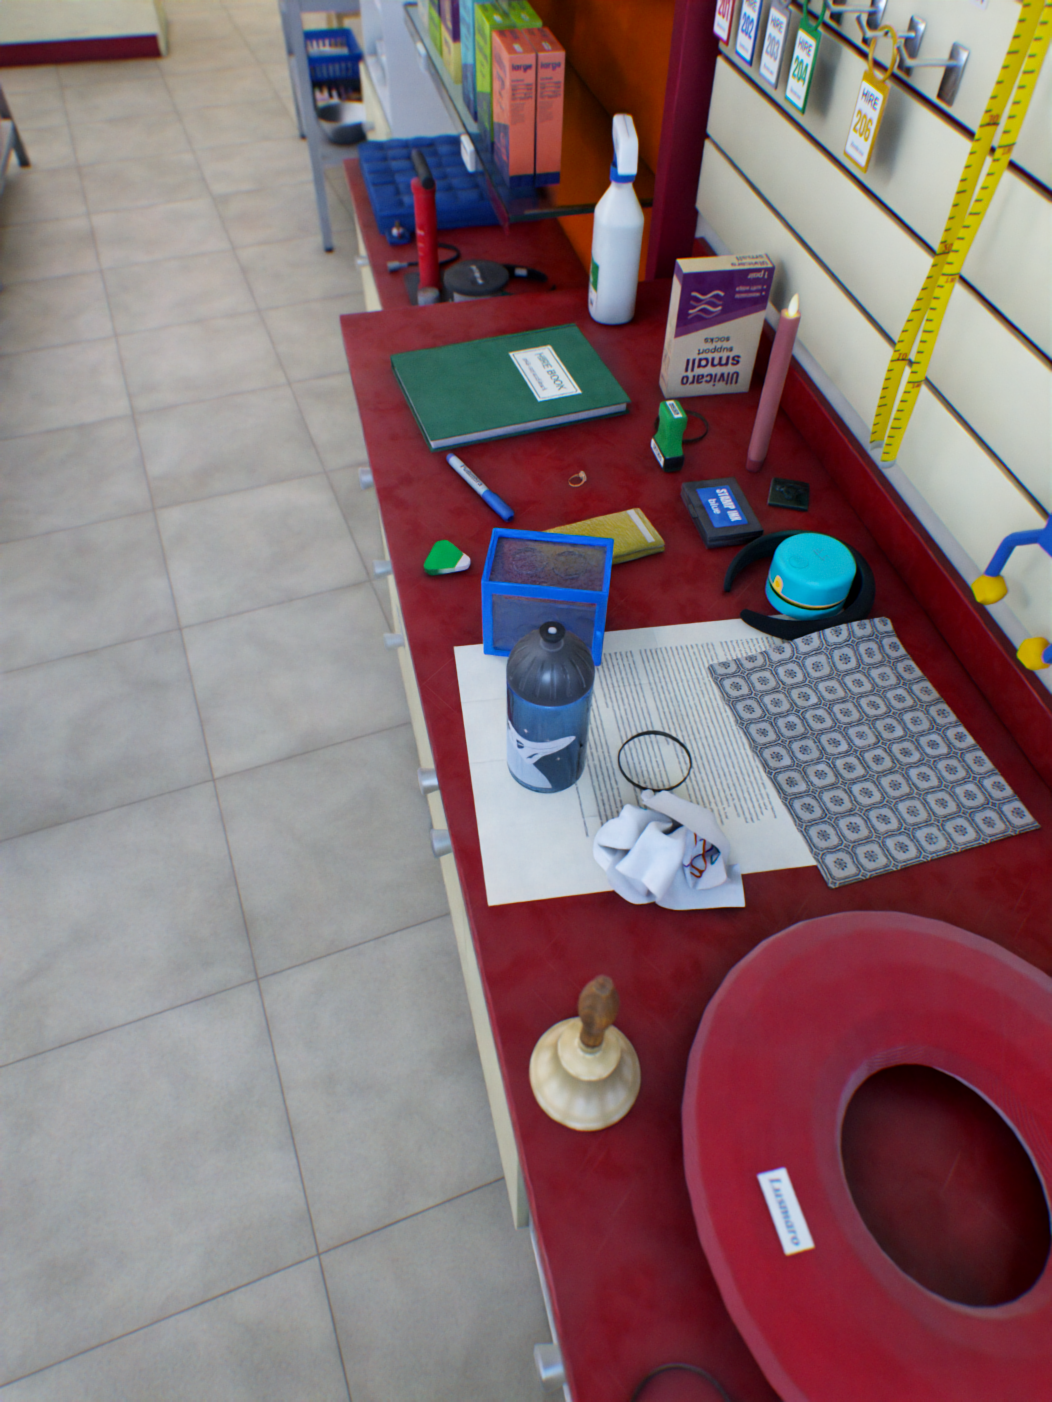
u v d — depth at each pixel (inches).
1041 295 30.32
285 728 78.60
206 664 82.99
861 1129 26.97
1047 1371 21.24
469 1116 59.40
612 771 34.73
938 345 35.73
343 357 114.18
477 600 40.28
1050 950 30.45
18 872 69.97
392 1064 61.38
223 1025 62.90
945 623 38.67
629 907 31.30
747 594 40.64
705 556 42.14
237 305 121.69
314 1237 55.11
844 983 26.79
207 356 114.09
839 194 40.40
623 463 46.33
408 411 48.95
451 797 33.97
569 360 50.63
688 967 30.00
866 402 41.11
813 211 42.63
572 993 29.43
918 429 37.82
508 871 32.09
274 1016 63.31
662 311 55.49
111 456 101.58
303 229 135.17
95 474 99.62
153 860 70.69
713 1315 24.12
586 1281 24.57
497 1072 43.53
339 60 136.71
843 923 28.43
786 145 43.92
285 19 142.48
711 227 55.27
